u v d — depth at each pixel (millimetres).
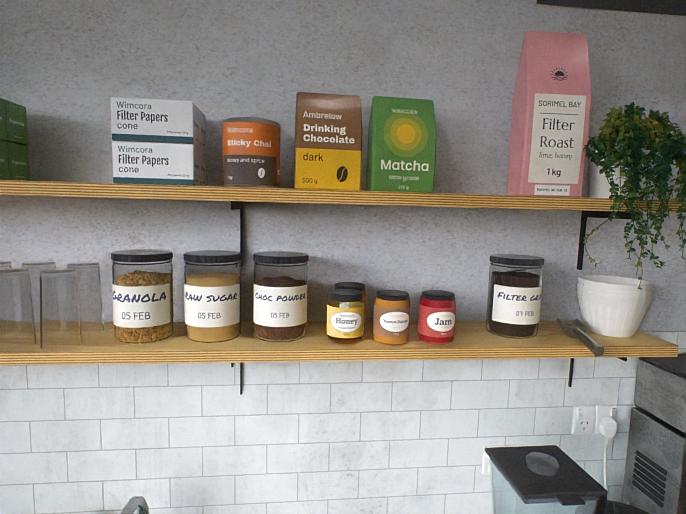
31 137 962
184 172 834
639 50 1090
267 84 1003
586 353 939
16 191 778
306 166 887
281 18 990
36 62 946
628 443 1179
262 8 983
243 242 1039
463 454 1159
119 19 954
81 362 826
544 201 889
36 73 948
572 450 1194
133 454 1062
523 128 943
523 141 942
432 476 1157
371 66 1024
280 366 1077
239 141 846
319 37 1004
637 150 894
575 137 941
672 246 1164
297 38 999
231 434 1083
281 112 1014
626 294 974
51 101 958
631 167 881
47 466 1043
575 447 1194
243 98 1001
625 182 875
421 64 1036
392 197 853
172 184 834
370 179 919
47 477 1046
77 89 961
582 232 1120
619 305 983
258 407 1083
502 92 1065
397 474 1145
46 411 1027
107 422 1046
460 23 1035
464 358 910
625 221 1140
